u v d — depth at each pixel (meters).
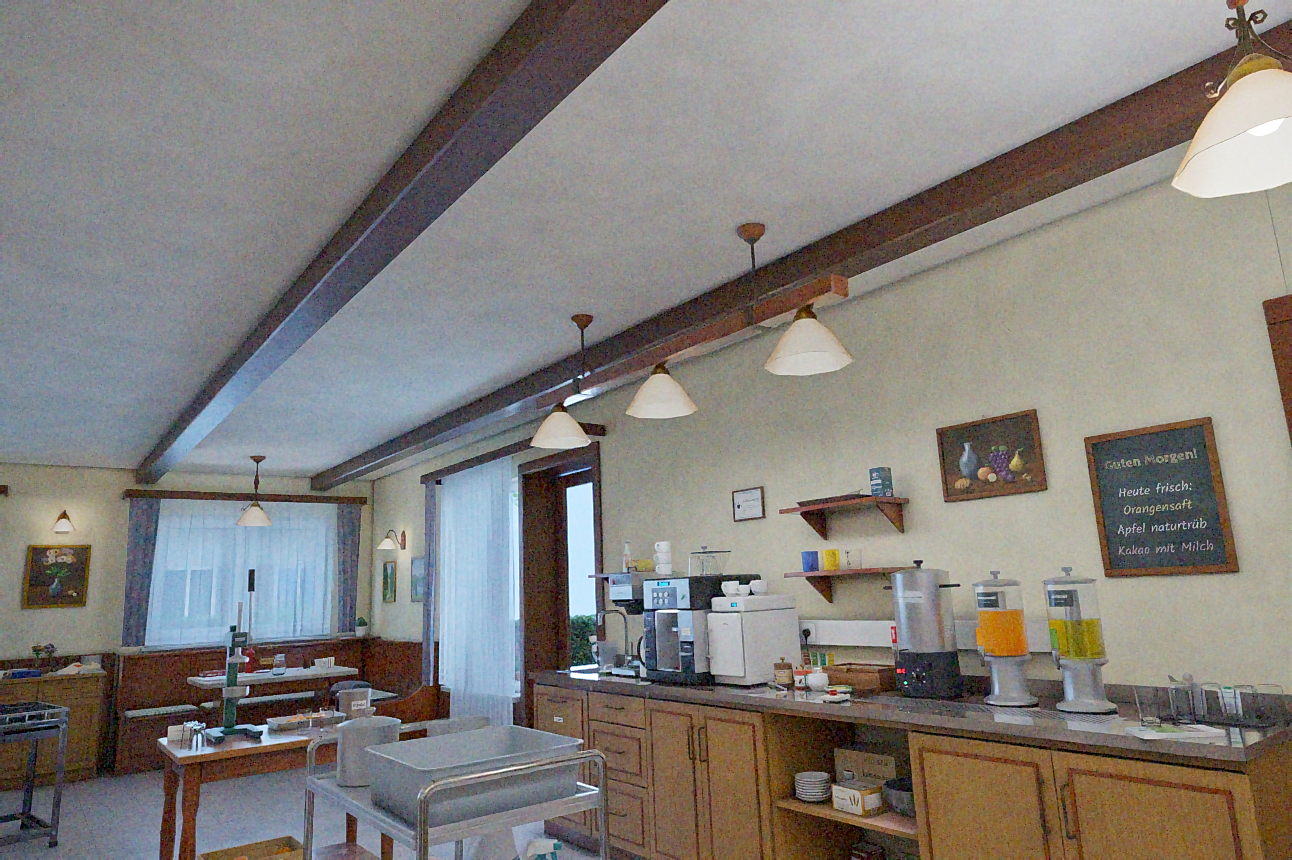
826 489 3.951
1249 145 1.585
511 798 1.878
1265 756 2.099
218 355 4.373
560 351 4.574
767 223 3.068
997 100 2.337
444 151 2.220
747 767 3.344
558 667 6.218
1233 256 2.677
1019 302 3.252
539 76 1.916
